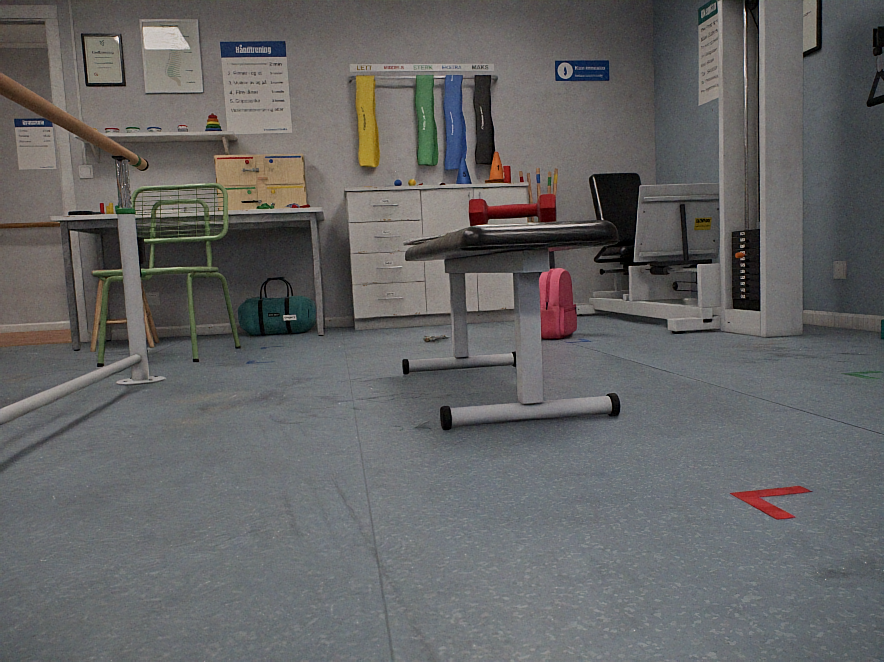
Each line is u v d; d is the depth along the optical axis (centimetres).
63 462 149.5
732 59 332.7
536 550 91.8
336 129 483.0
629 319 442.1
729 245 340.7
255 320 447.2
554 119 505.9
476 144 490.4
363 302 453.1
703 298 344.8
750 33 333.0
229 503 117.0
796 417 158.8
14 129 598.5
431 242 194.7
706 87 444.8
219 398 220.7
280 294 486.8
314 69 477.3
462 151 492.2
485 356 256.1
